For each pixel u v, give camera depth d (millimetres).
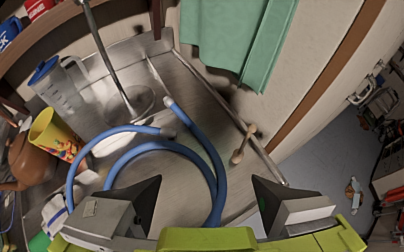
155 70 346
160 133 271
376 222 1016
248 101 293
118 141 278
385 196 1029
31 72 163
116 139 276
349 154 1430
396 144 1240
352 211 1128
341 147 1455
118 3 197
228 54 159
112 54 319
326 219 74
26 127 198
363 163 1406
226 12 106
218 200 218
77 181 230
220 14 110
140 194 89
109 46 290
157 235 218
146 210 97
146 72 373
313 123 316
